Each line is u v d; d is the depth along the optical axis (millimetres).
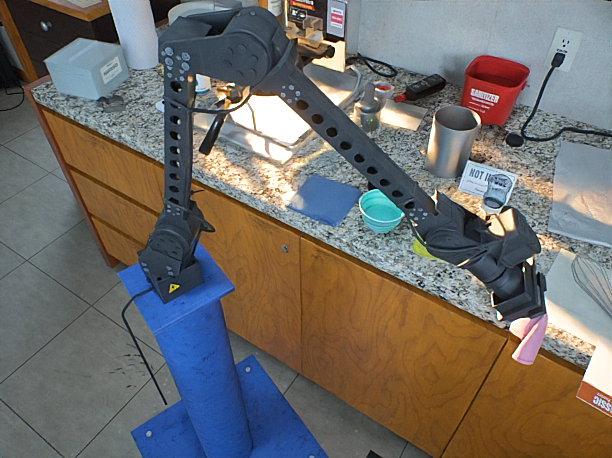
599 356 883
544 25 1317
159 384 1807
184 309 921
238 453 1513
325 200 1165
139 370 1847
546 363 973
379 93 1187
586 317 944
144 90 1540
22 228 2373
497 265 726
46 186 2591
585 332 921
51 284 2133
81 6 1730
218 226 1402
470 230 745
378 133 1375
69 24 1811
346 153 649
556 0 1265
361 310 1243
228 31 540
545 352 975
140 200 1596
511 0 1325
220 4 1661
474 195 1192
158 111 1455
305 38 1415
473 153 1310
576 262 1042
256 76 564
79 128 1526
